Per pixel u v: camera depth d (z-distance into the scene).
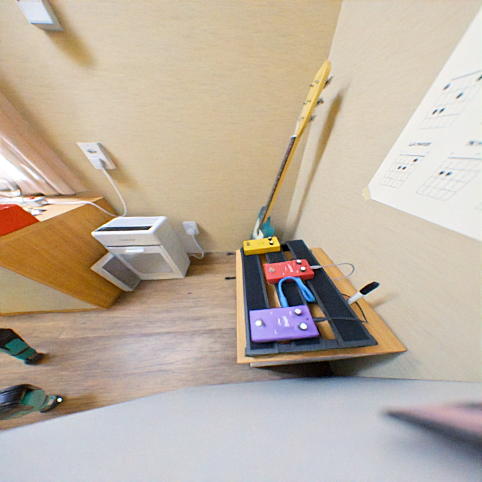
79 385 0.550
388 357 0.348
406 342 0.307
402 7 0.279
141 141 0.641
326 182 0.549
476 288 0.211
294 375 0.575
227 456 0.072
